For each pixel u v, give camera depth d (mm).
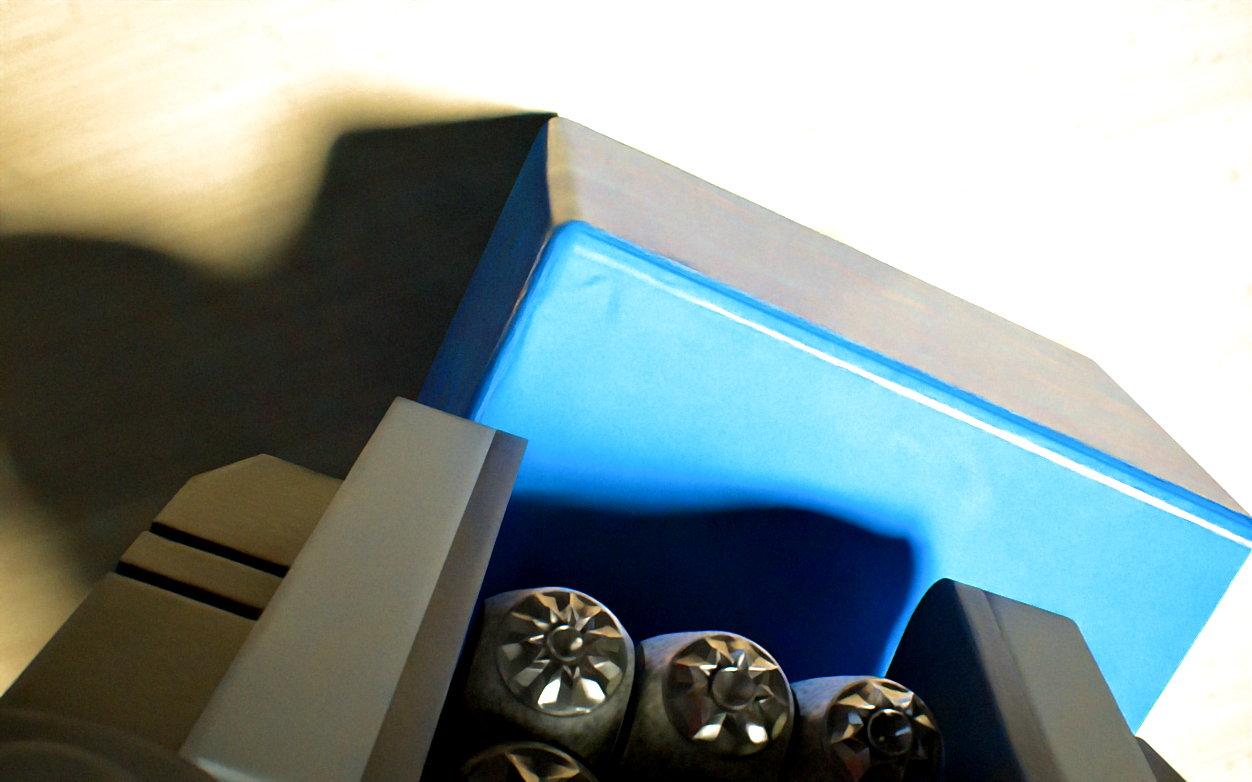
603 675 60
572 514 84
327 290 111
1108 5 109
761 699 61
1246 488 123
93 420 113
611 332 81
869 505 86
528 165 104
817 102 110
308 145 108
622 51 107
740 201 108
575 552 85
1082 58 110
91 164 107
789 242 102
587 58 107
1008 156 112
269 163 108
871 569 87
